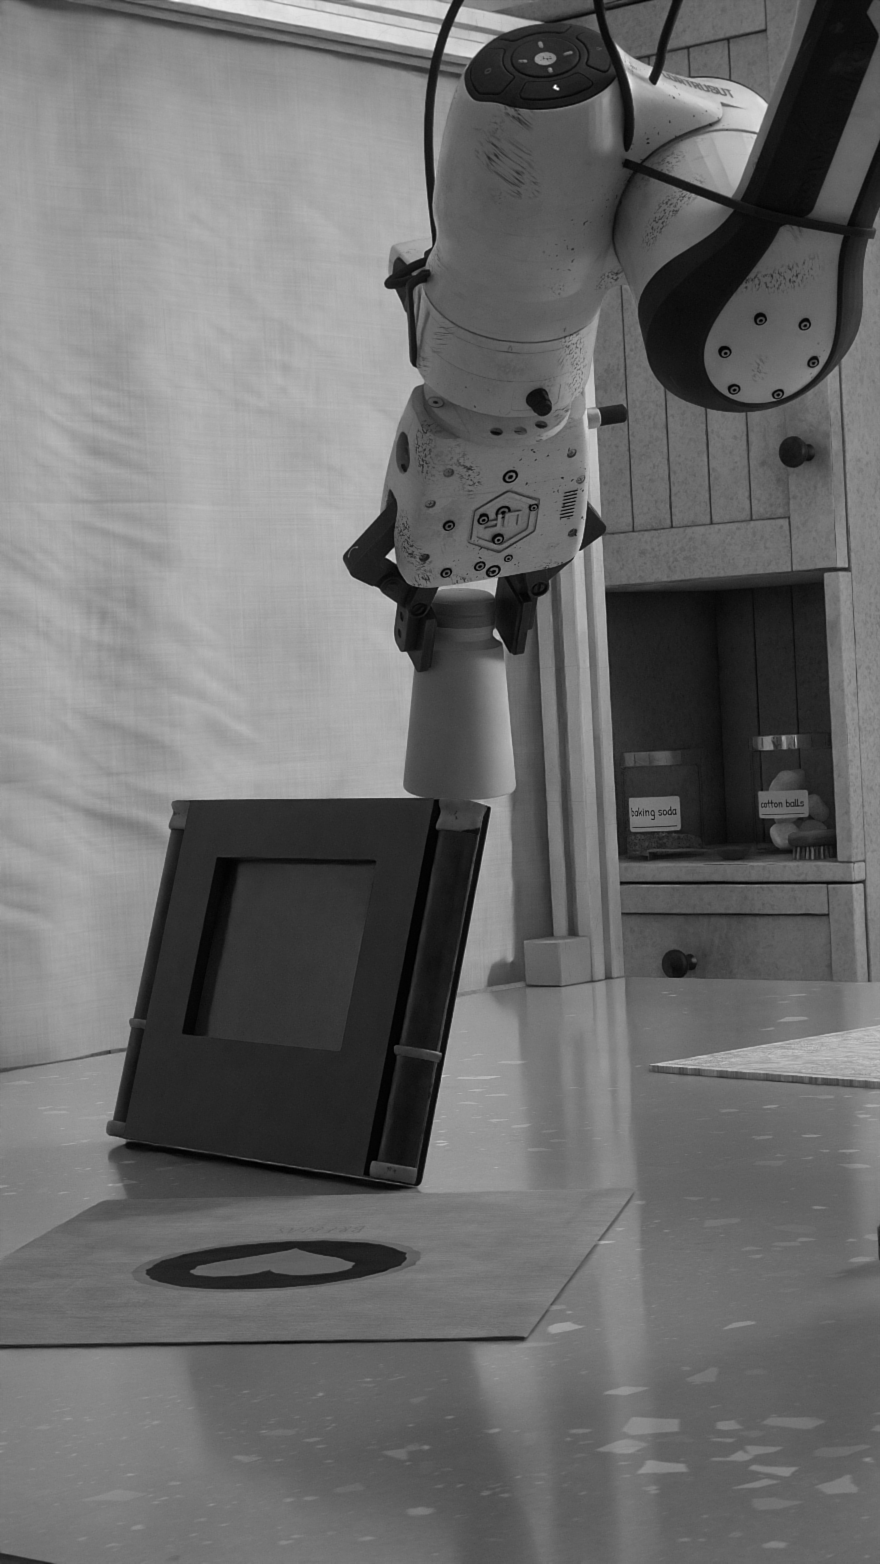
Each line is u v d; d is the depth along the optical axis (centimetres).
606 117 143.9
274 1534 86.7
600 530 167.1
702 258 141.4
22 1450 98.3
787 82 137.4
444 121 243.1
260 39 227.2
